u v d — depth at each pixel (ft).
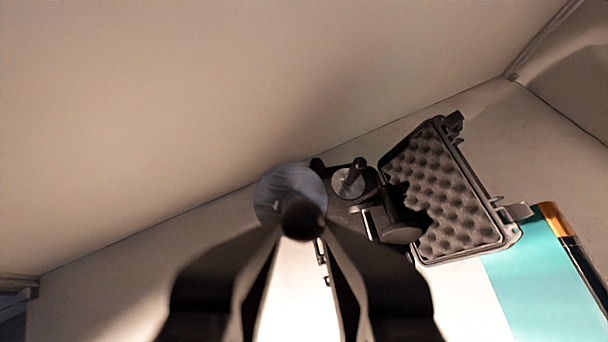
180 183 1.329
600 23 1.738
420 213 1.246
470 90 2.265
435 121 1.159
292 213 0.353
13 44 0.578
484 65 2.009
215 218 1.591
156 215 1.473
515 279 1.248
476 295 1.392
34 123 0.738
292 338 1.271
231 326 0.209
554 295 1.068
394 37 1.202
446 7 1.207
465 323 1.321
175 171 1.229
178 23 0.707
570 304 1.010
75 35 0.619
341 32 1.019
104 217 1.254
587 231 1.598
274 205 0.648
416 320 0.209
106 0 0.594
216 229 1.554
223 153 1.297
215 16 0.739
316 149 1.782
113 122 0.858
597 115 1.939
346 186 1.432
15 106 0.680
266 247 0.328
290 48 0.962
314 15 0.895
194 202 1.562
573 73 1.966
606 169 1.849
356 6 0.951
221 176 1.468
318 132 1.597
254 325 0.297
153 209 1.406
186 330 0.197
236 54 0.872
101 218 1.249
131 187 1.170
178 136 1.052
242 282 0.232
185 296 0.212
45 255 1.274
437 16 1.229
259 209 0.643
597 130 1.973
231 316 0.209
